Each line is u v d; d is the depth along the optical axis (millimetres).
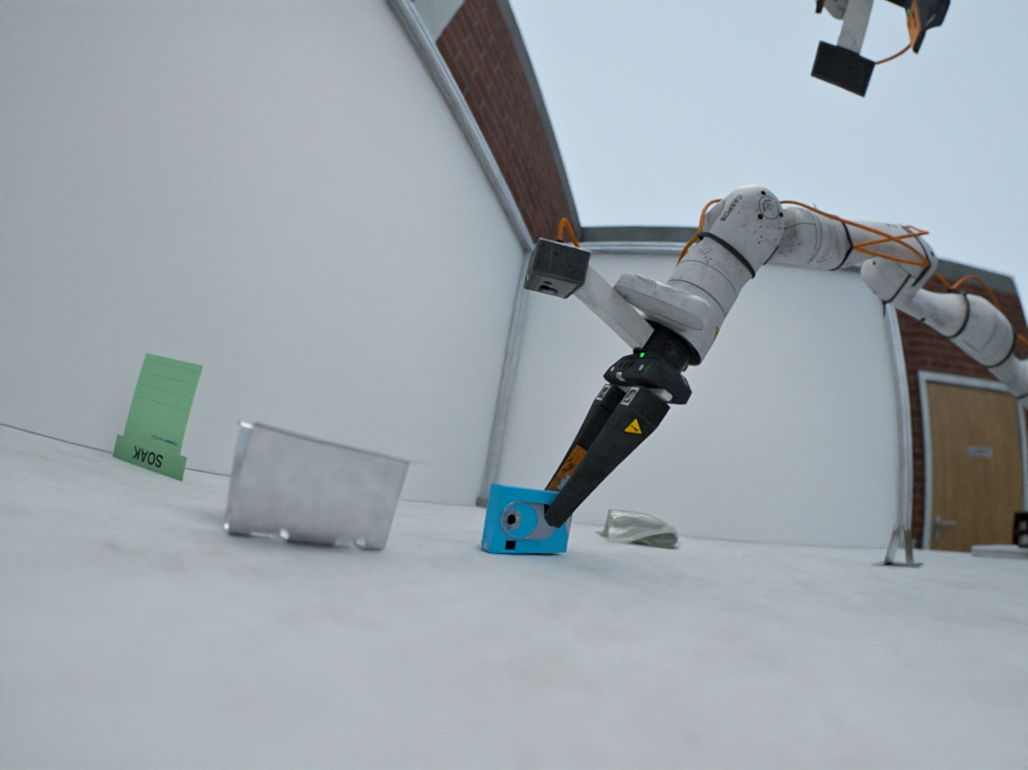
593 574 273
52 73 122
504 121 1390
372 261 635
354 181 559
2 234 138
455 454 994
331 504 204
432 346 851
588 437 381
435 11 823
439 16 847
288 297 480
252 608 94
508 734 63
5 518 60
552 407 1202
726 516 955
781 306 1043
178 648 58
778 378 998
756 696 79
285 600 109
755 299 1077
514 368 1267
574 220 2717
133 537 107
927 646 89
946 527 1536
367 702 65
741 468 975
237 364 417
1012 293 1557
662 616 168
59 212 185
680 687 89
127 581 74
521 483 1169
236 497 166
